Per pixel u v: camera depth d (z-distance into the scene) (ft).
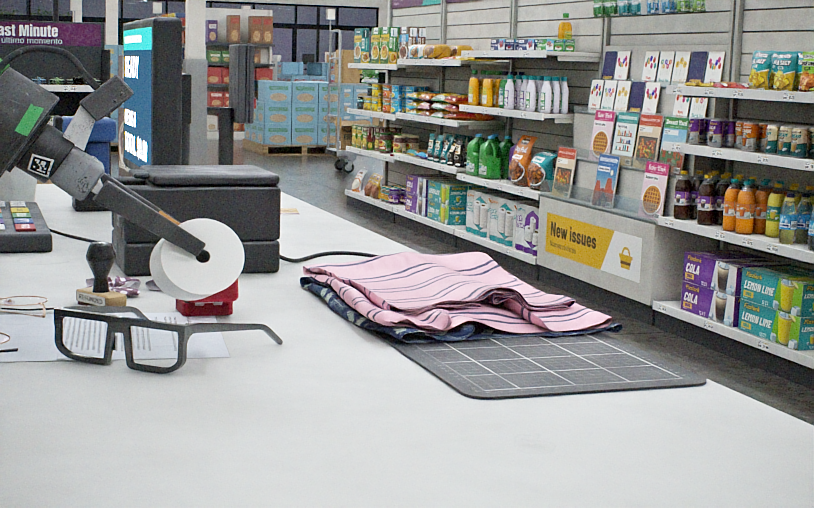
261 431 3.016
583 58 21.972
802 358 15.143
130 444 2.883
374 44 31.071
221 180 5.138
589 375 3.620
